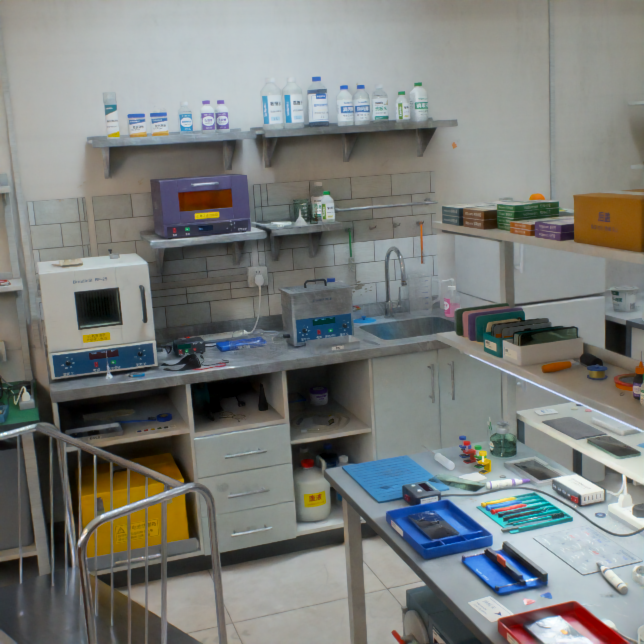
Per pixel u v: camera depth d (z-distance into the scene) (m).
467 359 3.841
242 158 4.001
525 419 2.659
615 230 1.772
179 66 3.849
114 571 3.531
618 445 2.359
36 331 3.838
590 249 1.832
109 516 2.331
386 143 4.201
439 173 4.310
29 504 3.582
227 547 3.643
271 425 3.756
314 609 3.338
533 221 2.106
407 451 3.826
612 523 2.109
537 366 2.176
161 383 3.424
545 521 2.120
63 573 3.246
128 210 3.877
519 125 4.399
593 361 2.096
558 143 4.483
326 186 4.136
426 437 3.843
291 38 3.978
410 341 3.751
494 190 4.417
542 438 4.107
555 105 4.442
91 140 3.569
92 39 3.722
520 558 1.923
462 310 2.497
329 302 3.771
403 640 2.534
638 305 4.441
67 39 3.692
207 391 3.766
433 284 4.392
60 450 3.213
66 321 3.399
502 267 2.601
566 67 4.425
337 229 3.933
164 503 2.580
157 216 3.777
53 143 3.743
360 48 4.084
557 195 4.532
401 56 4.151
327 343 3.750
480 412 3.906
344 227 4.198
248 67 3.941
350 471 2.518
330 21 4.020
